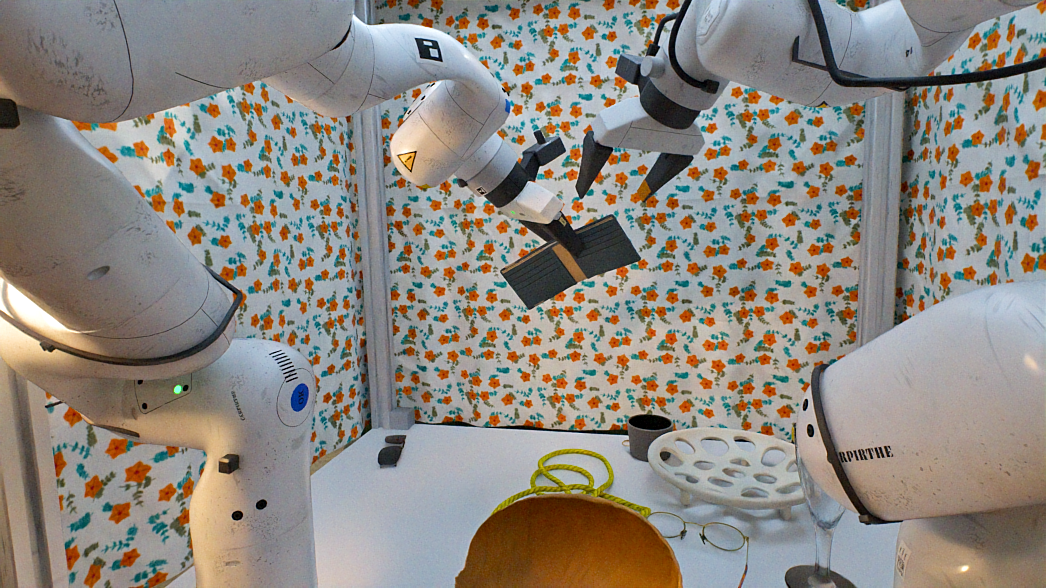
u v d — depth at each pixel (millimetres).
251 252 775
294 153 884
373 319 1071
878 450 285
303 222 909
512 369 1075
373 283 1065
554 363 1048
